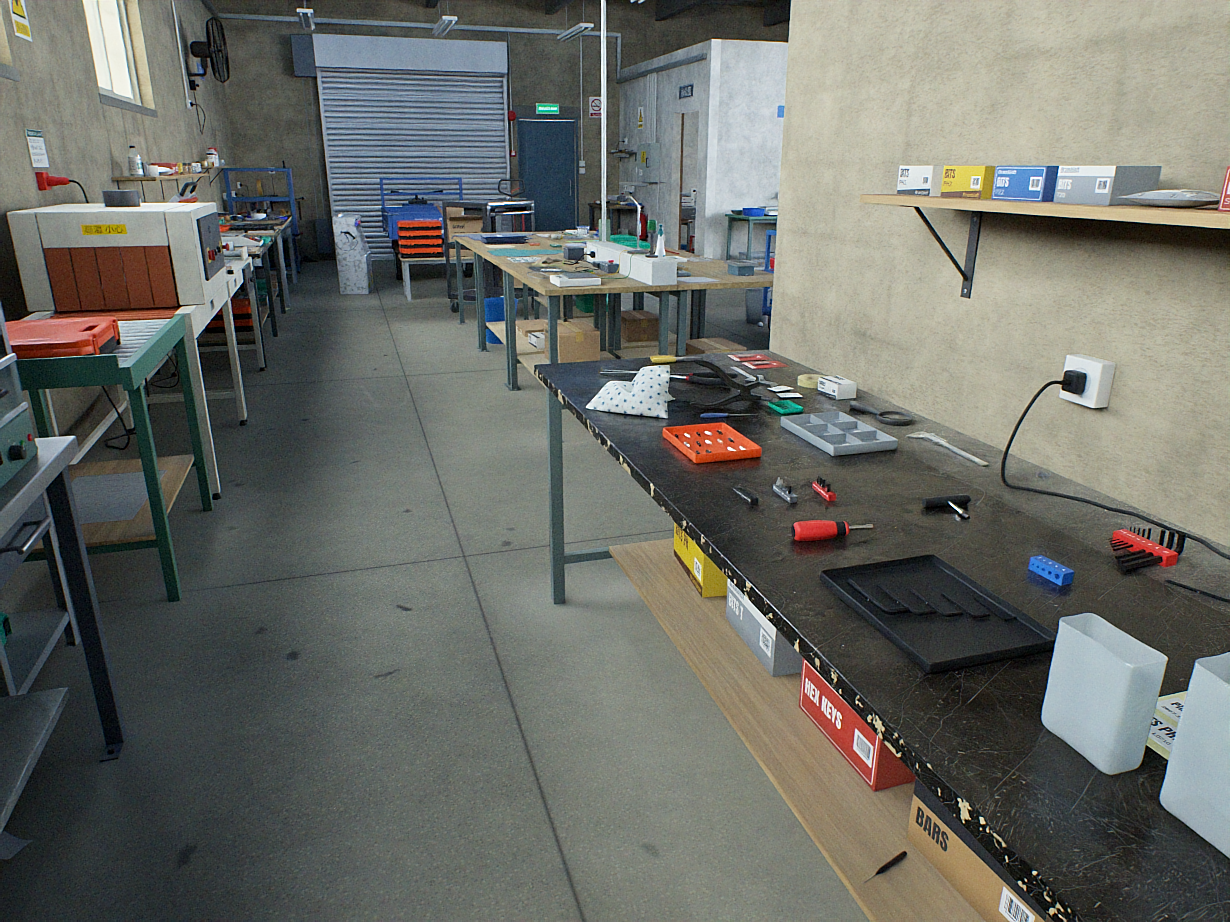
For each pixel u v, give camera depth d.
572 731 2.183
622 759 2.081
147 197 6.376
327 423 4.778
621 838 1.837
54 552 2.462
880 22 2.097
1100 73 1.515
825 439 1.860
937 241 1.832
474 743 2.137
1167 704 0.960
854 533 1.412
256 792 1.968
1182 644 1.086
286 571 3.038
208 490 3.538
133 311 3.541
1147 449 1.496
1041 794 0.826
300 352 6.583
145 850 1.801
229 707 2.276
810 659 1.088
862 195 1.866
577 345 5.096
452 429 4.676
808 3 2.398
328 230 12.677
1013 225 1.745
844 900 1.683
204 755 2.091
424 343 6.928
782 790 1.712
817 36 2.371
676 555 2.712
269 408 5.069
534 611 2.770
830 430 1.933
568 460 4.189
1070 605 1.182
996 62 1.747
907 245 2.080
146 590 2.900
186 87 8.624
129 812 1.906
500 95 12.894
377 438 4.518
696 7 13.361
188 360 3.375
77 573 1.970
